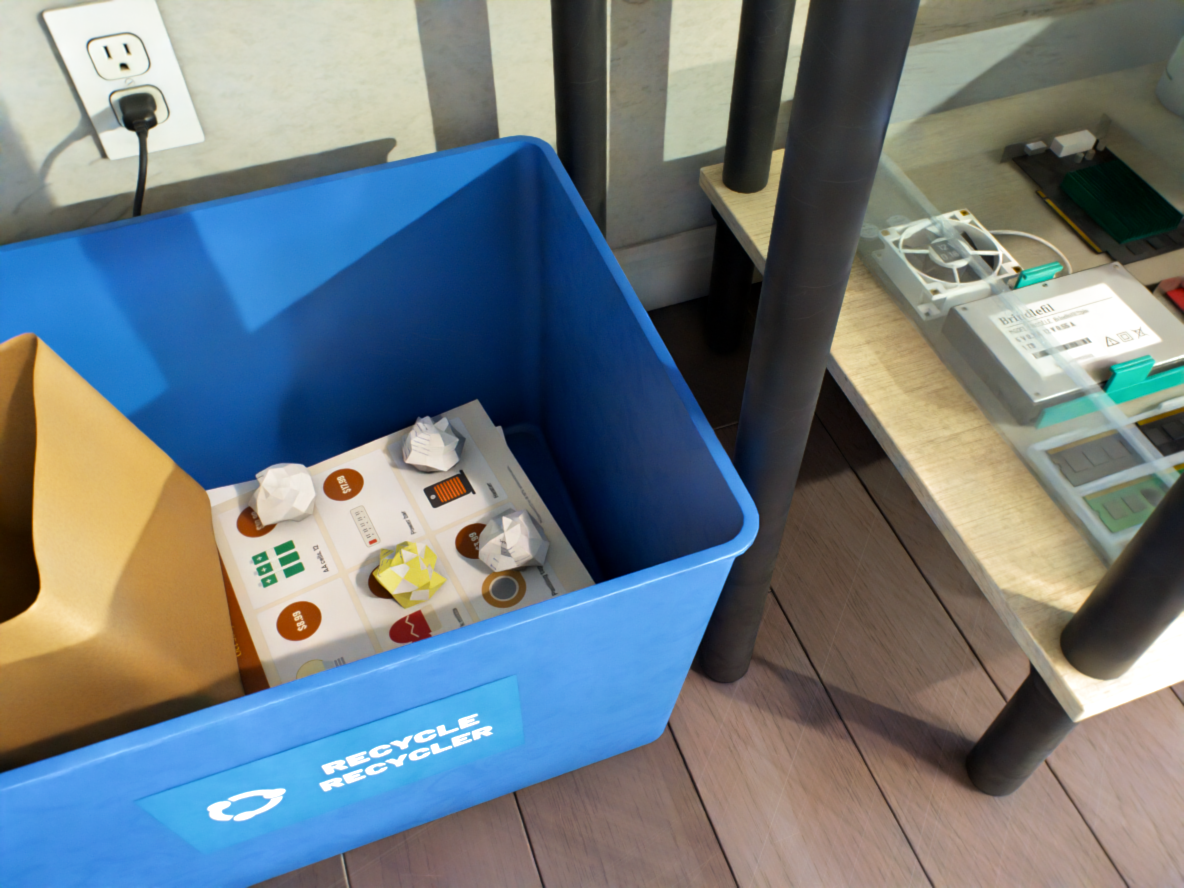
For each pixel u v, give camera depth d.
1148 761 0.746
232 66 0.721
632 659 0.597
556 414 0.873
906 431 0.689
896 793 0.733
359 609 0.719
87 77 0.687
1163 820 0.719
